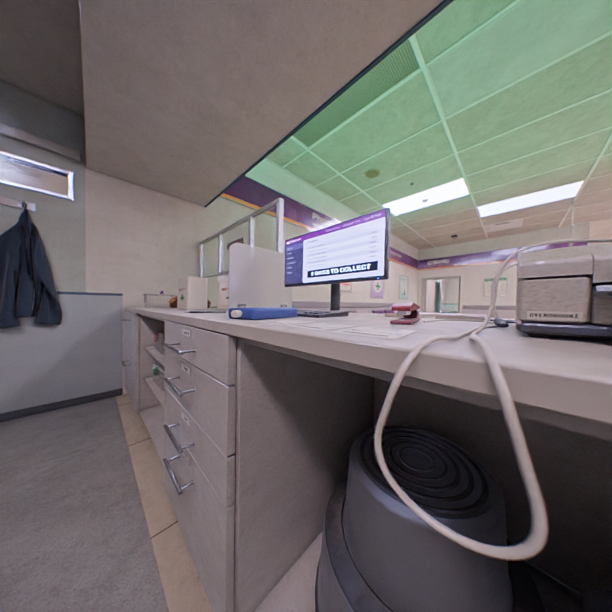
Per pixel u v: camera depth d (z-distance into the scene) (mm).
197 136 1189
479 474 403
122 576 556
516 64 1519
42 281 1288
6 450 1022
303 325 341
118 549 617
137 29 726
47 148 1340
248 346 410
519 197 3369
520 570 380
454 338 202
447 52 1452
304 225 3004
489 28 1324
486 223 4453
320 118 1984
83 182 1477
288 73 860
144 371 1250
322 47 772
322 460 582
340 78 877
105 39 755
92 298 1523
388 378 199
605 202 3511
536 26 1312
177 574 561
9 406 1282
